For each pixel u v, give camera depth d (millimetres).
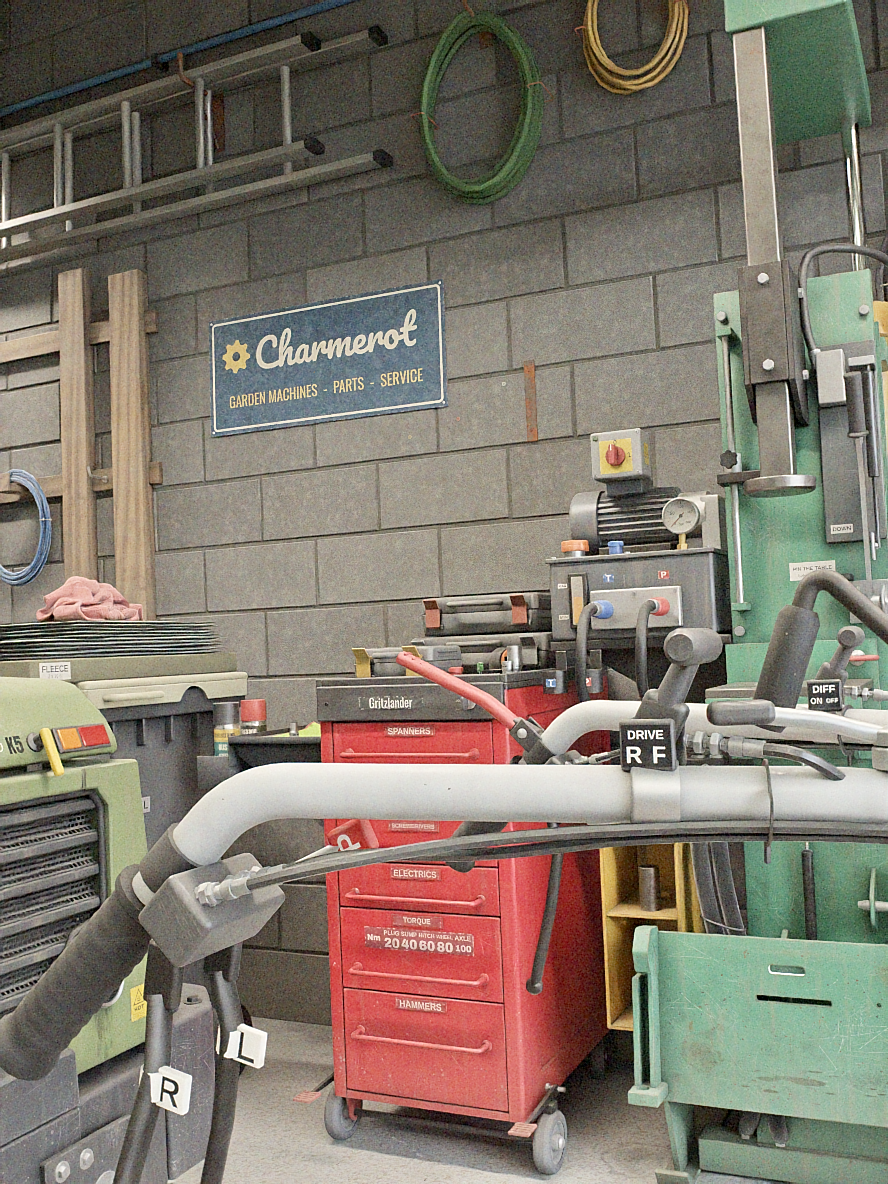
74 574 3609
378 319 3210
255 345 3387
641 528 2422
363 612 3211
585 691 2131
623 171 2920
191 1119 1934
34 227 3640
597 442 2400
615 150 2931
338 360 3263
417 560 3144
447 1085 2285
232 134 3451
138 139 3531
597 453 2399
